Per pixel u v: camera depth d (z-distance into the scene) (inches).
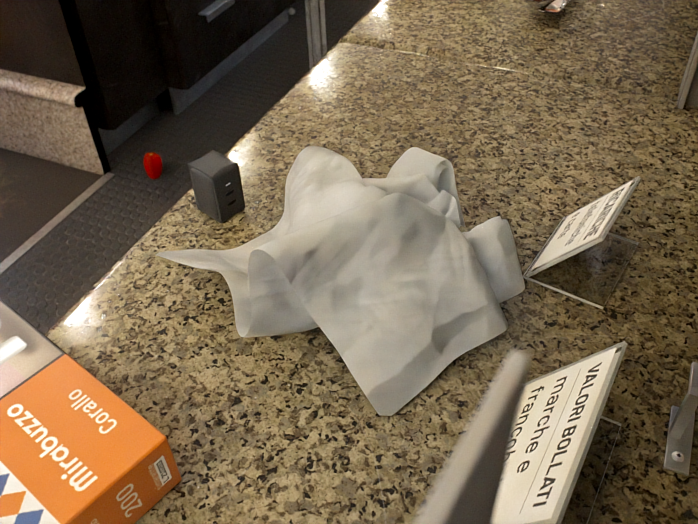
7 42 75.88
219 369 18.78
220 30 91.35
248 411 17.75
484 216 23.24
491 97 28.99
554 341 19.15
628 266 21.25
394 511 15.63
